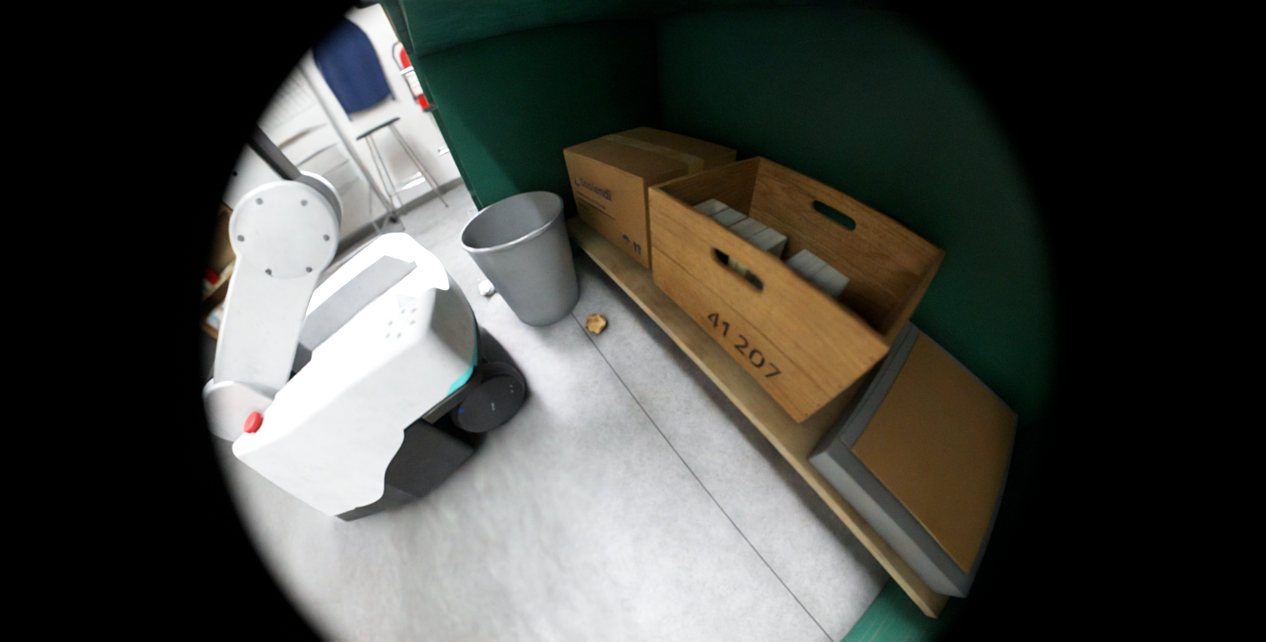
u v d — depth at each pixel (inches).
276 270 9.36
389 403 13.88
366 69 35.65
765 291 13.61
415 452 16.90
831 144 16.90
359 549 17.13
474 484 21.47
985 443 10.69
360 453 13.66
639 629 14.35
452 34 11.47
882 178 15.06
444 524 19.23
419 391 15.00
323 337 18.11
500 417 23.60
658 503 19.90
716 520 18.63
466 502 20.48
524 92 21.03
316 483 12.78
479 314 34.46
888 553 10.61
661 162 20.70
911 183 13.43
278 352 10.94
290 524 17.55
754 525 18.00
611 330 30.68
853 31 10.35
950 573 7.60
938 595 8.31
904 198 14.41
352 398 12.10
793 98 16.96
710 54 19.76
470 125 20.49
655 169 19.77
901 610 10.10
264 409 10.47
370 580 15.54
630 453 22.55
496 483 21.52
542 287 26.83
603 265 27.75
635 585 16.31
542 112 23.42
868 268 17.55
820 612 13.26
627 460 22.21
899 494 10.58
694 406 24.57
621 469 21.79
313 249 10.65
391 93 42.85
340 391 11.49
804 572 15.25
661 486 20.68
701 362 20.01
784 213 22.01
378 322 13.91
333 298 17.64
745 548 17.08
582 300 33.94
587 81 23.30
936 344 15.66
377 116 45.03
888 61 10.03
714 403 24.53
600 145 25.56
